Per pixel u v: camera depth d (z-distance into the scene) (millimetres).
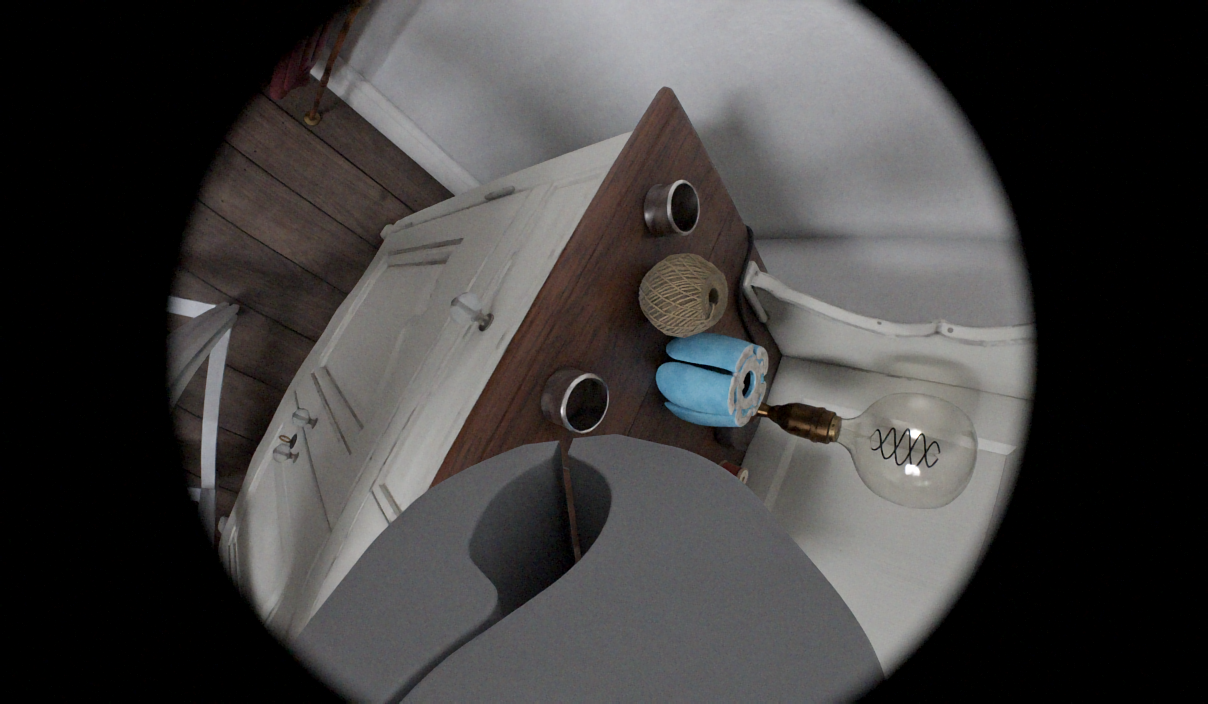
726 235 407
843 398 486
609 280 298
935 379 420
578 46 532
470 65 653
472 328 358
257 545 506
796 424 412
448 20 568
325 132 888
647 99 572
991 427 362
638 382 343
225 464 837
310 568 338
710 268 289
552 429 282
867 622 358
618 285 306
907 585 352
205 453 707
